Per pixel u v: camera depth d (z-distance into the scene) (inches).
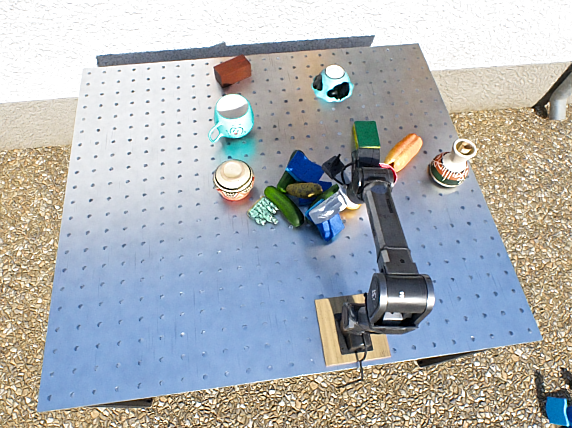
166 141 48.90
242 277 41.09
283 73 54.69
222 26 64.45
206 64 55.57
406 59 56.54
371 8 64.89
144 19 61.60
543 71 82.97
